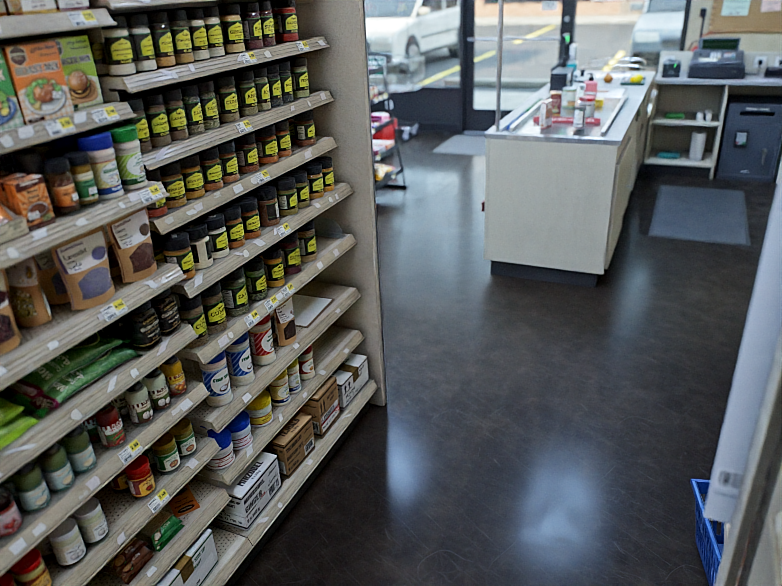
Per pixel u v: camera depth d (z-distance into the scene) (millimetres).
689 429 2577
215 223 1727
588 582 1961
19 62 1208
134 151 1425
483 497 2295
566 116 3881
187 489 1917
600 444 2520
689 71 5335
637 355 3075
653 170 5649
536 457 2469
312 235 2196
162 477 1700
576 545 2088
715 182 5371
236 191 1832
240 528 2014
